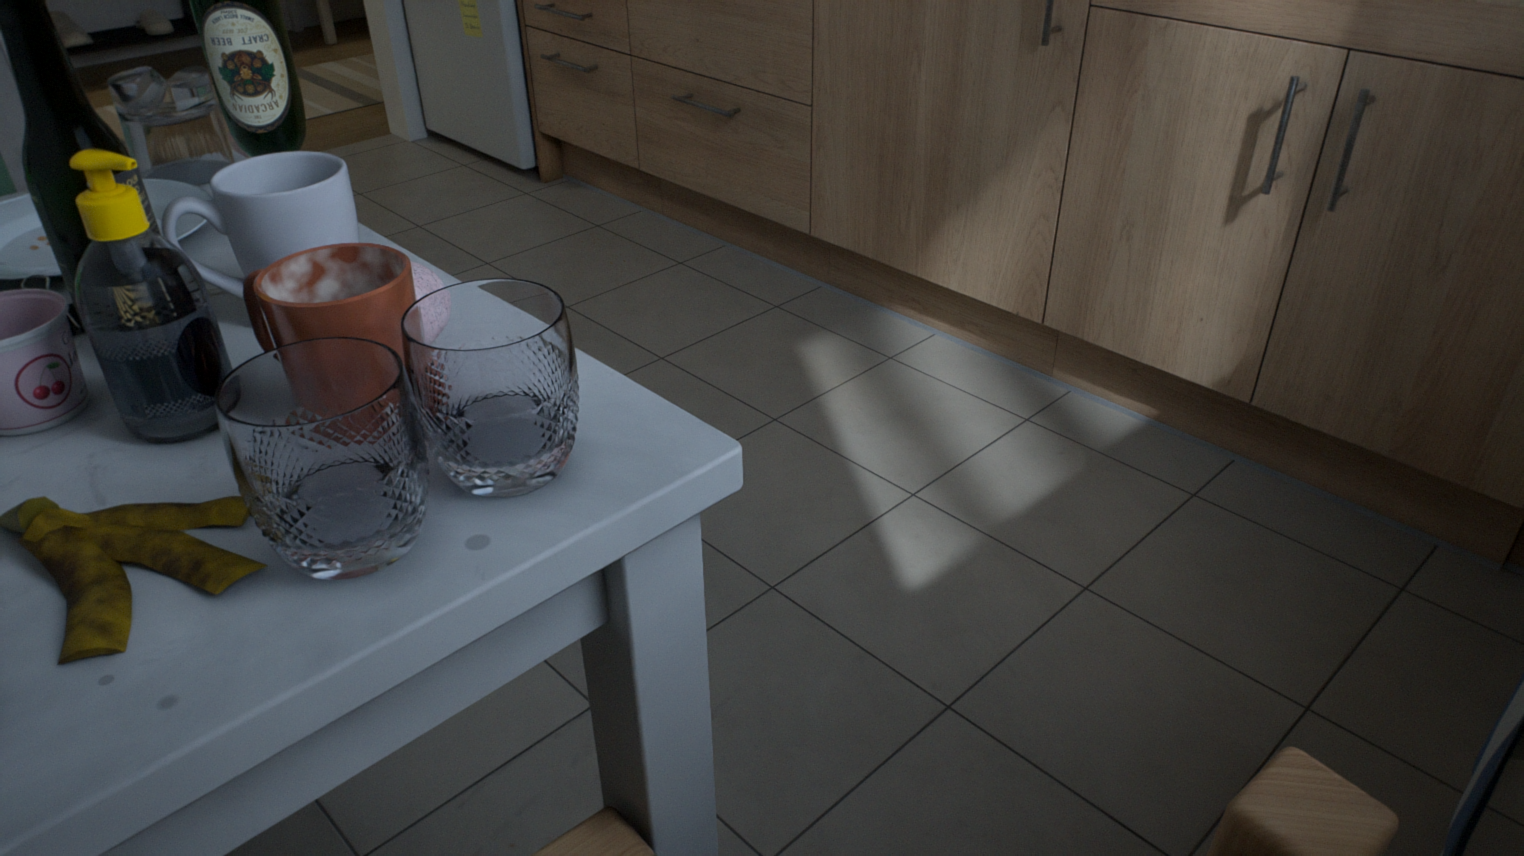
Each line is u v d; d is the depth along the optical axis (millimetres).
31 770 425
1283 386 1707
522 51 2928
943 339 2276
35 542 525
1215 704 1423
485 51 2958
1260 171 1602
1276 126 1560
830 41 2106
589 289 2496
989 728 1393
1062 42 1751
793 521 1760
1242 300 1701
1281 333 1676
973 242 2044
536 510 564
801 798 1305
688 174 2591
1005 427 1989
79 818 413
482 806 1300
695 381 2140
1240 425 1861
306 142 3412
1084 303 1917
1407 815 1276
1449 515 1663
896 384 2123
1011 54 1828
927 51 1950
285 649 480
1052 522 1751
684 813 761
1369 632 1533
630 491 577
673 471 592
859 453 1923
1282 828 252
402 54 3279
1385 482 1715
